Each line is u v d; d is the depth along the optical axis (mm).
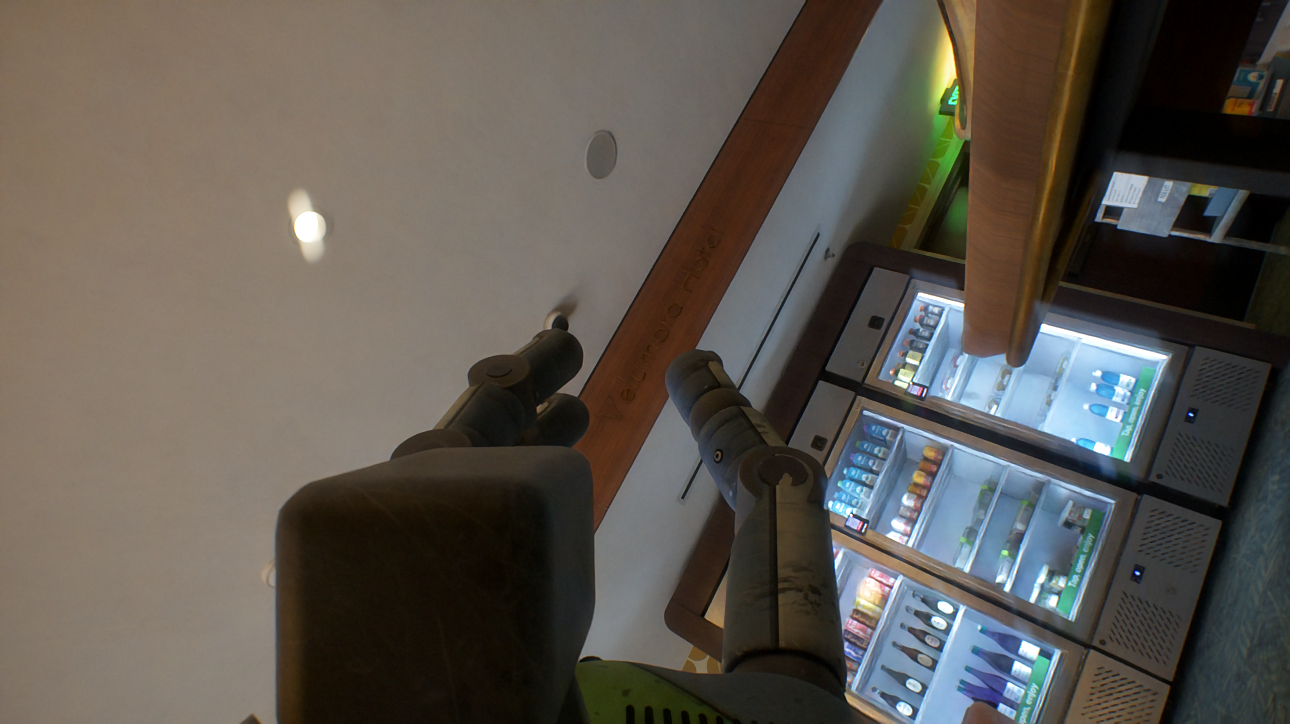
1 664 1683
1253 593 2518
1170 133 508
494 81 2327
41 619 1723
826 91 3529
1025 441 3522
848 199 4239
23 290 1490
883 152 4495
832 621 121
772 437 163
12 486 1586
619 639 3546
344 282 2110
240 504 2063
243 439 2005
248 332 1918
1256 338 3267
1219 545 3050
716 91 3453
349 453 2328
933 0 4348
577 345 188
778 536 133
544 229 2756
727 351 3502
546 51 2471
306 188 1922
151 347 1730
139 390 1739
